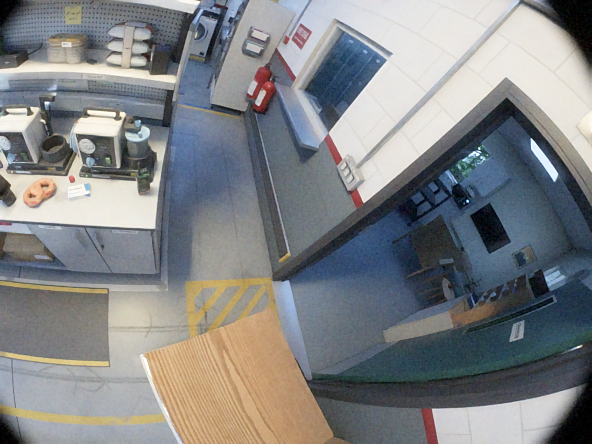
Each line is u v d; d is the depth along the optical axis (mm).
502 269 2964
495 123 584
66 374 804
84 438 629
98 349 1015
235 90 2701
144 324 1274
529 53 350
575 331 307
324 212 1423
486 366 585
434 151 774
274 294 1900
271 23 1966
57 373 769
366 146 1126
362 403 956
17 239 775
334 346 1881
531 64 359
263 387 785
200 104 2830
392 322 2392
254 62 2392
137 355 1139
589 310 314
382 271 2790
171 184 1964
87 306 1111
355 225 1197
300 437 705
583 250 1312
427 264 2741
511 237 2858
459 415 519
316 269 2274
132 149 861
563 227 1937
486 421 414
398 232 3554
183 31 701
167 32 704
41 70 424
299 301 1979
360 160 1165
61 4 358
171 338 1319
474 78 580
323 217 1429
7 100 506
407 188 941
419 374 860
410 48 821
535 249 2410
